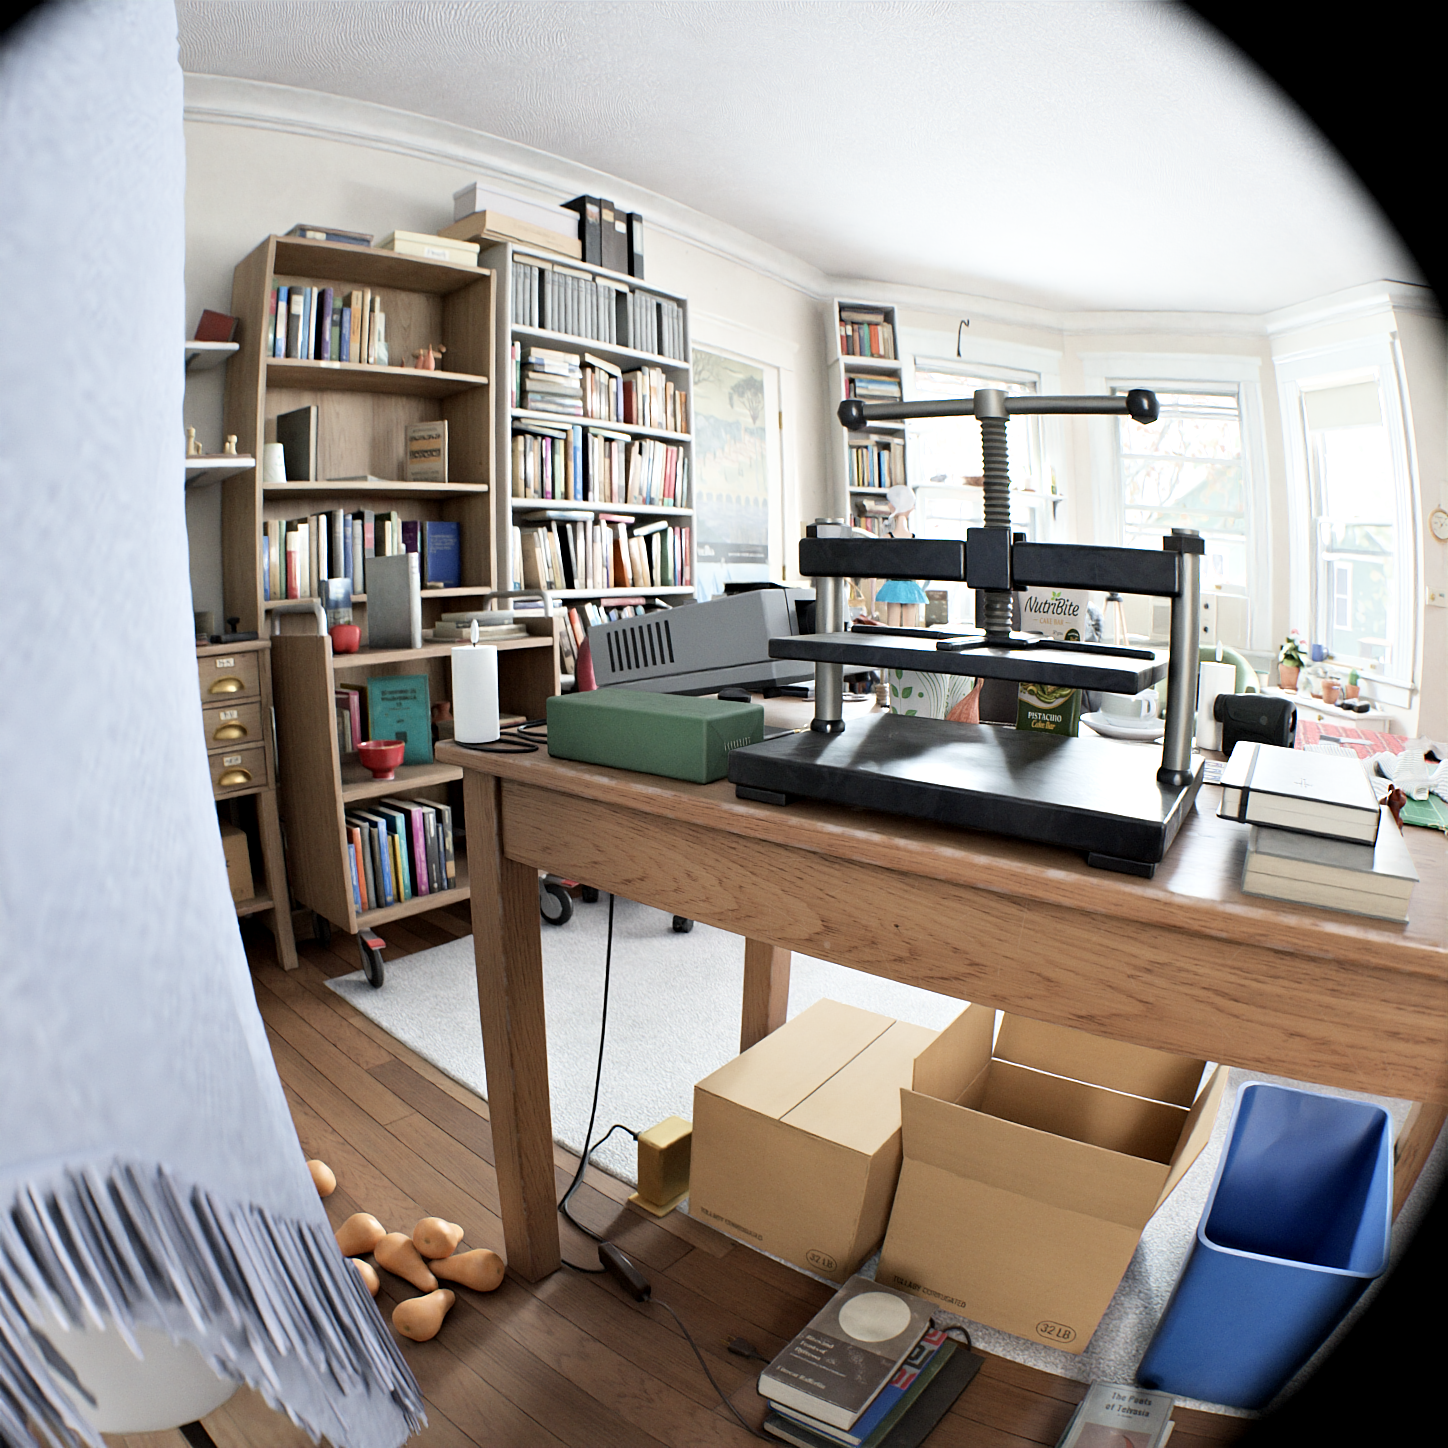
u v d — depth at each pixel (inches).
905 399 162.32
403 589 81.99
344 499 100.10
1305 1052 15.59
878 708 46.27
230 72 69.81
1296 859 15.90
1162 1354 26.75
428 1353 36.94
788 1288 42.00
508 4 65.62
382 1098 62.78
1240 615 152.12
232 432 85.18
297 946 91.05
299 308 81.33
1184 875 18.77
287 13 60.06
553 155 108.06
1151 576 21.02
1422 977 12.90
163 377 8.22
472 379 98.38
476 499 104.77
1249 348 134.48
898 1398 30.31
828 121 93.39
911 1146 38.33
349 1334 7.69
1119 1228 30.50
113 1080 5.49
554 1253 44.11
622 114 95.08
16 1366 3.65
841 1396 28.57
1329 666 127.82
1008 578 24.42
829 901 26.53
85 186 5.11
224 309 84.72
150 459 7.47
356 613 103.83
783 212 129.83
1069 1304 32.26
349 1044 70.86
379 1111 60.94
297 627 98.33
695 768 30.06
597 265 109.14
